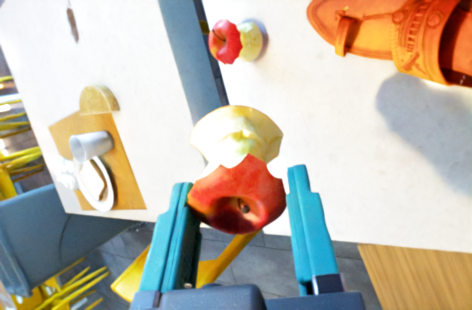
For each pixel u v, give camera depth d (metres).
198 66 0.630
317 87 0.431
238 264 1.826
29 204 1.581
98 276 3.260
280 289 1.683
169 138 0.656
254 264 1.743
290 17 0.421
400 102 0.375
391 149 0.398
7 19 0.941
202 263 0.985
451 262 0.560
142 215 0.824
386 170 0.410
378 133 0.402
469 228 0.372
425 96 0.357
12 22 0.926
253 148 0.180
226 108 0.191
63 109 0.903
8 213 1.506
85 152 0.721
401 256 0.614
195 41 0.629
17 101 2.586
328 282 0.117
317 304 0.104
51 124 0.982
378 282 0.663
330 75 0.415
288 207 0.153
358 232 0.464
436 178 0.377
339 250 1.380
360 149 0.422
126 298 0.995
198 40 0.636
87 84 0.782
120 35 0.645
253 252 1.716
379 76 0.379
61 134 0.964
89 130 0.848
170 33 0.573
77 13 0.711
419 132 0.372
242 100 0.513
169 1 0.583
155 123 0.668
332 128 0.437
